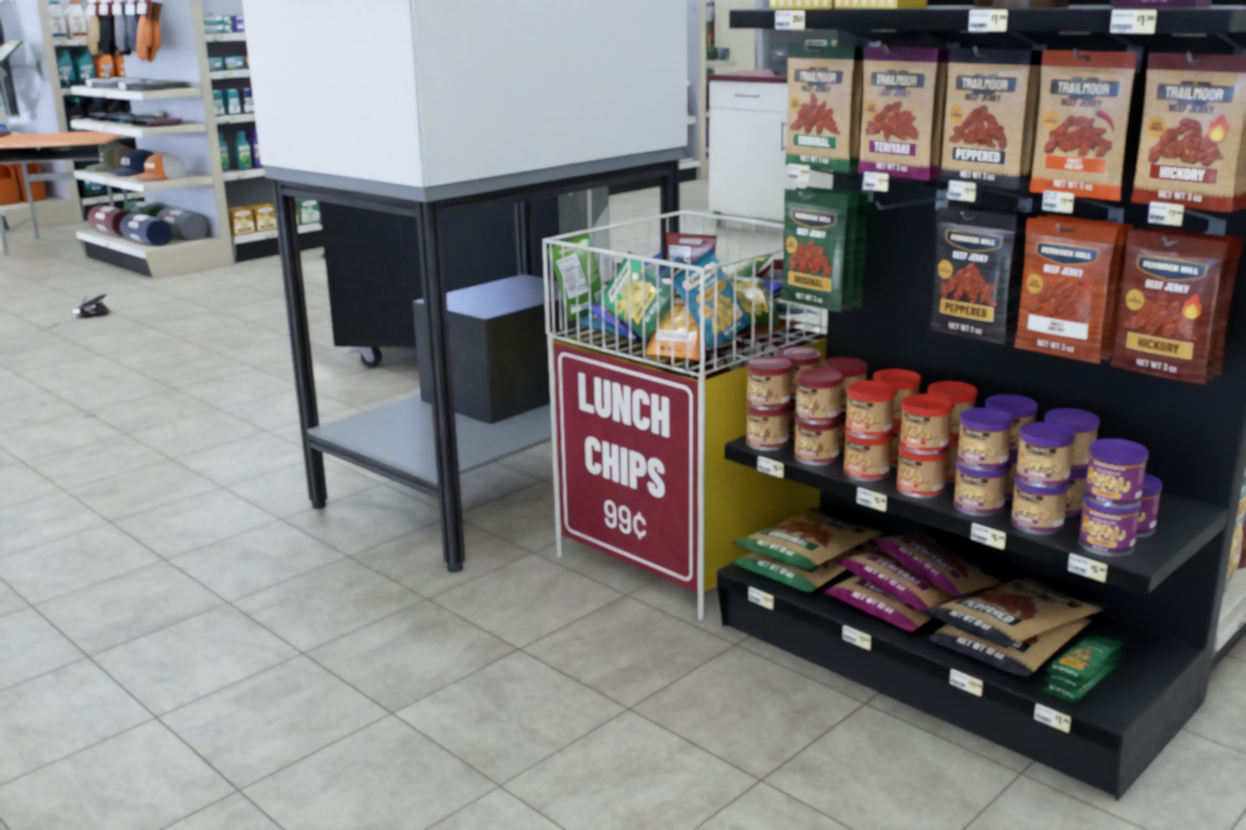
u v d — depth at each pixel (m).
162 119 5.783
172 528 3.029
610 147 2.820
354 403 3.947
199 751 2.120
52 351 4.611
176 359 4.474
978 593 2.207
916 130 2.057
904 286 2.378
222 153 6.019
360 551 2.885
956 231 2.059
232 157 6.432
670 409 2.446
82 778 2.049
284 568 2.804
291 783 2.029
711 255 2.409
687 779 2.023
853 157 2.206
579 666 2.372
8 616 2.601
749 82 6.346
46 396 4.077
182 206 6.224
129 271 5.979
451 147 2.466
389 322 4.186
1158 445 2.090
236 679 2.346
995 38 2.112
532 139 2.629
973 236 2.037
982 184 2.006
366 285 4.148
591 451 2.659
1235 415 1.983
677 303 2.443
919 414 2.051
